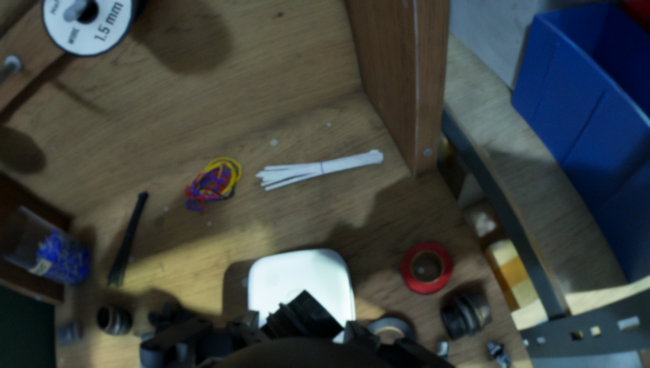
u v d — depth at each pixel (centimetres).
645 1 20.4
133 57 32.9
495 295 30.3
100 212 51.0
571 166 25.0
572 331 19.4
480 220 65.5
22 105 30.2
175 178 49.9
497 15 28.8
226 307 37.0
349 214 39.6
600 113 18.7
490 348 26.4
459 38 39.1
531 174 27.5
